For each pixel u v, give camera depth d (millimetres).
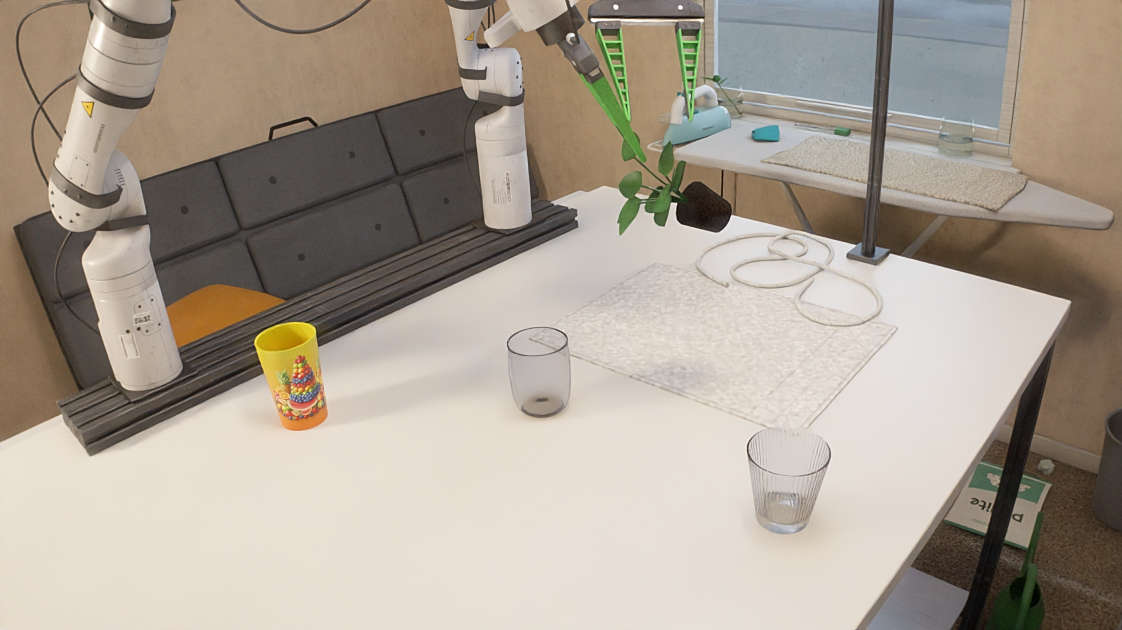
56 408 2406
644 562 833
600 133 3075
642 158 968
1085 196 2000
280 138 2585
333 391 1166
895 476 924
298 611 791
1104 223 1684
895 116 2376
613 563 834
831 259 1461
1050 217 1721
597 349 1223
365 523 909
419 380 1181
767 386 1106
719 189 2810
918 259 2407
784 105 2616
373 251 2790
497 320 1335
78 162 931
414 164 2922
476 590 810
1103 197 1967
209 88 2533
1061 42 1897
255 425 1097
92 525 914
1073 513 2093
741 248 1540
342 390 1167
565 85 3100
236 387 1190
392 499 945
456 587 815
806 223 2233
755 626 746
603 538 869
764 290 1367
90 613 786
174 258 2346
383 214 2824
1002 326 1217
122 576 837
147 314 1072
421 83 3167
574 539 870
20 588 816
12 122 2098
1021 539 2012
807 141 2266
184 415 1127
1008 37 2062
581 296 1395
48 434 1094
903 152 2142
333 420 1099
